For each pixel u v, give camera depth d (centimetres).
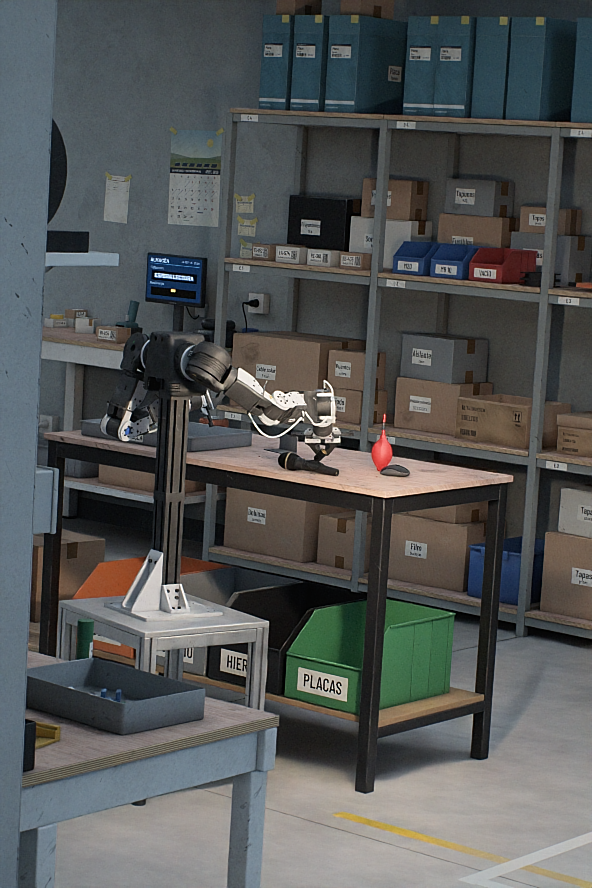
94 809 333.7
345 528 918.4
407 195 921.2
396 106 915.8
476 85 858.6
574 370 892.5
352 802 621.2
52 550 702.4
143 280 1034.7
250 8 985.3
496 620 670.4
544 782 653.4
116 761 333.9
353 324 960.2
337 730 698.9
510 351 910.9
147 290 1015.0
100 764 331.3
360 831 594.7
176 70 1014.5
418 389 894.9
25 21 290.3
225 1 994.0
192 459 661.9
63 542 767.2
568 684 781.1
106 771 334.7
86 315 1055.9
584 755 686.5
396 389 901.2
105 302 1050.6
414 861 571.8
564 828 608.5
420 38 873.3
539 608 868.5
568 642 851.3
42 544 760.9
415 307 939.3
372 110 903.0
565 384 895.5
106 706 345.7
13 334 295.5
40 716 352.8
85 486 985.6
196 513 1022.8
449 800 628.9
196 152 1009.8
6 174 291.1
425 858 574.8
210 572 710.6
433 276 877.7
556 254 874.2
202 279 994.2
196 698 355.0
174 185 1019.2
